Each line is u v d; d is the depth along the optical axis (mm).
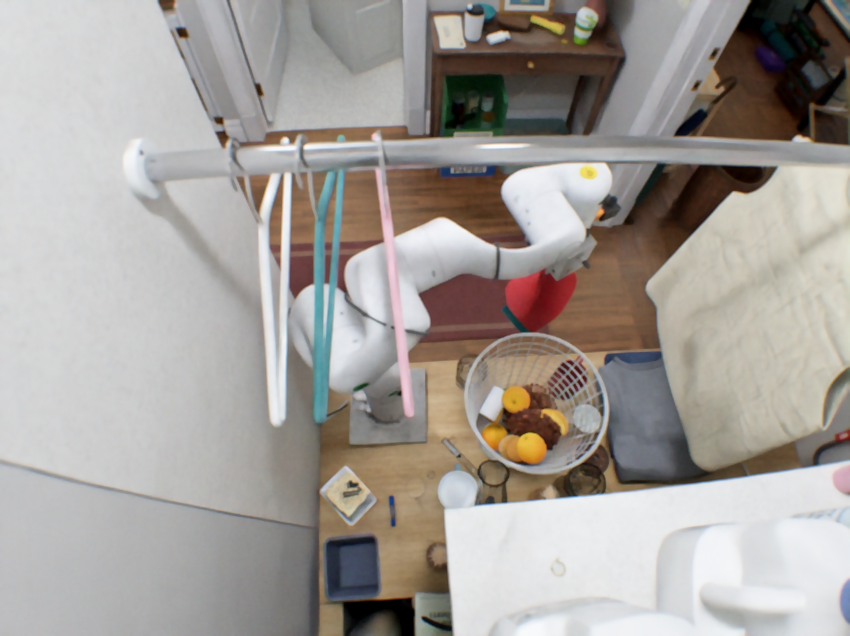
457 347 2317
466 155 421
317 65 3129
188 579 461
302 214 2613
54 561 275
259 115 2723
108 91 363
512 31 2135
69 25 305
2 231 253
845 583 338
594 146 426
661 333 1126
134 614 357
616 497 598
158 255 450
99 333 350
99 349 349
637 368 1291
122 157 387
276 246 2513
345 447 1221
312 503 1089
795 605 371
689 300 991
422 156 419
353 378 661
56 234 303
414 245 636
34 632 244
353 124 2905
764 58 3323
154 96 442
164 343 455
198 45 2239
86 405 328
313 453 1136
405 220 2619
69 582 287
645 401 1239
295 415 979
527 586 553
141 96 417
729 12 1495
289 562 852
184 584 451
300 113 2934
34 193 280
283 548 821
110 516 344
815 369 663
